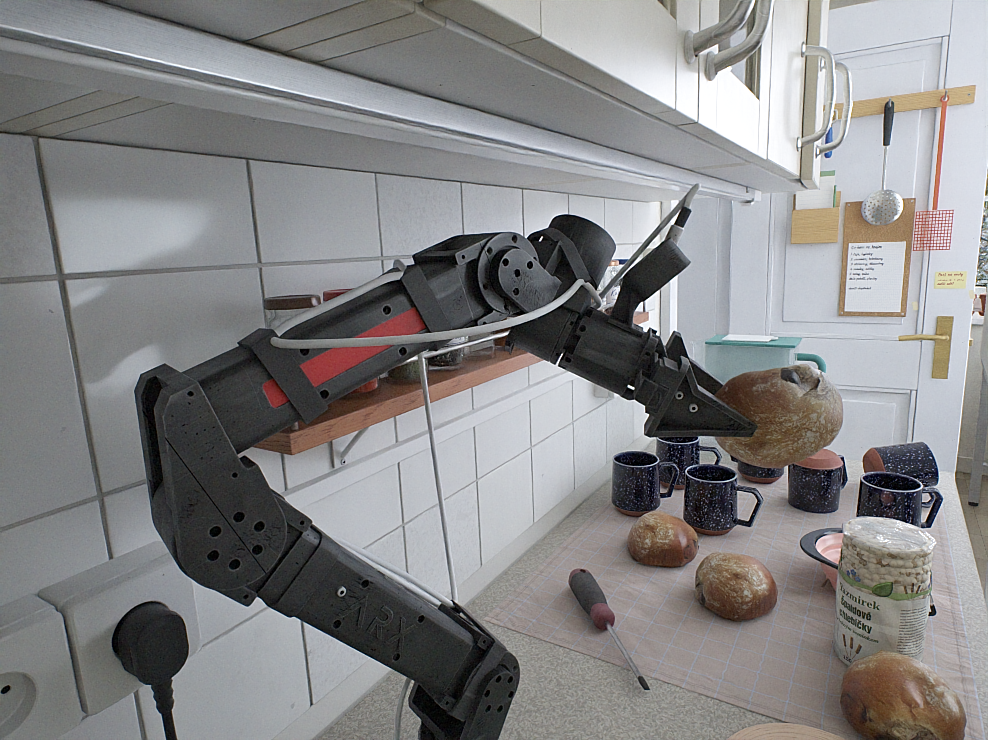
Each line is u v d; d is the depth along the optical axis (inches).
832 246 76.09
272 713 22.53
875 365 76.03
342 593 15.77
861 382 77.14
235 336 20.22
